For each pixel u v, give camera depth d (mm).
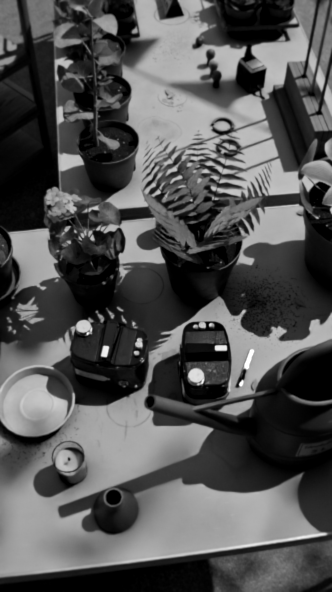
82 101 1479
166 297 1289
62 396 1164
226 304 1281
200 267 1188
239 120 1580
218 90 1642
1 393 1149
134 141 1405
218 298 1289
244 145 1531
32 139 2457
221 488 1077
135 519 1040
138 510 1055
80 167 1485
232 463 1102
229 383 1126
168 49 1738
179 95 1630
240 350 1224
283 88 1619
